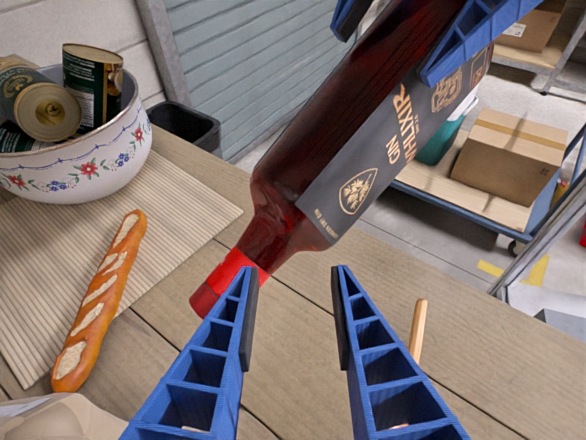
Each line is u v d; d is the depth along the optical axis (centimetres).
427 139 15.8
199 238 49.2
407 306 42.4
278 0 162.7
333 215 13.7
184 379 8.1
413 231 157.6
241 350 8.5
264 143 202.3
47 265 46.5
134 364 38.2
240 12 146.9
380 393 7.2
